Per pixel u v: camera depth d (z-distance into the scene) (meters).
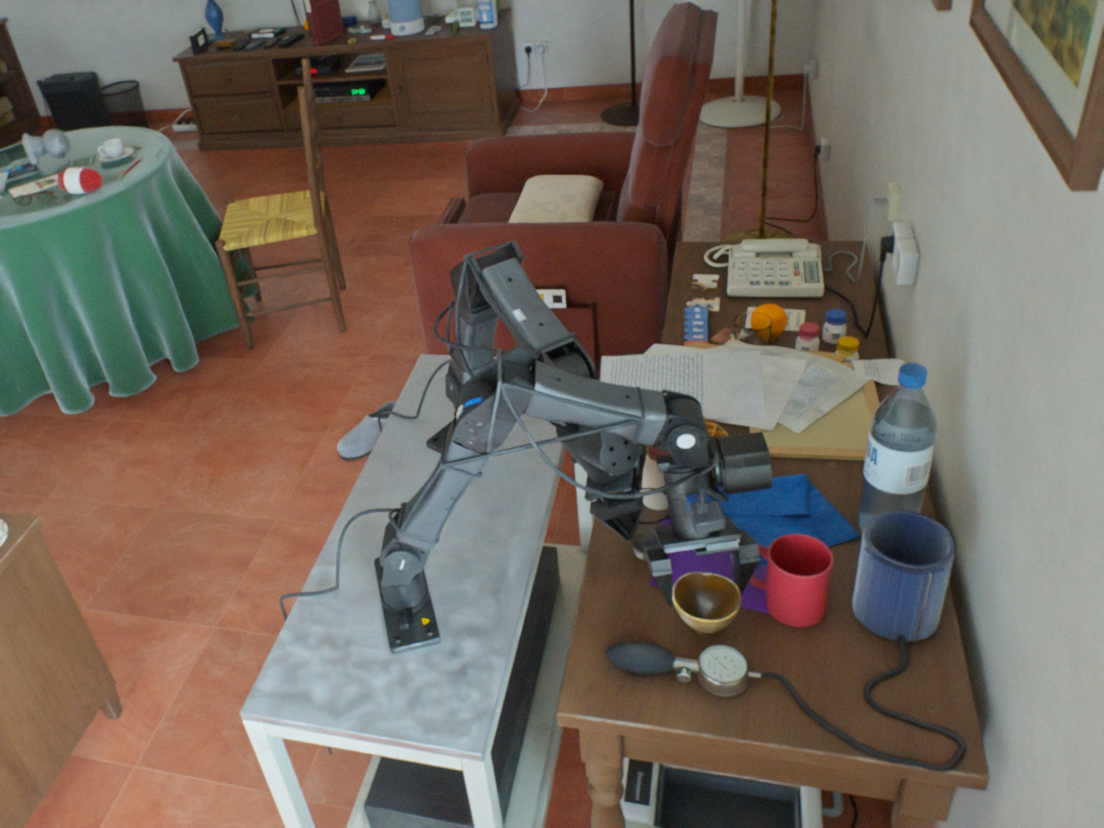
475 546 1.498
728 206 3.931
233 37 5.403
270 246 4.282
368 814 1.609
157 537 2.739
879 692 1.185
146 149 3.400
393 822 1.600
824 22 3.984
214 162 5.321
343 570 1.498
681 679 1.227
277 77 5.154
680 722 1.193
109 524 2.820
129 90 5.782
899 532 1.264
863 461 1.532
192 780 2.055
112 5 5.765
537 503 1.559
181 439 3.130
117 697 2.209
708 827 1.721
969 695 1.163
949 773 1.089
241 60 5.132
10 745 1.872
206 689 2.255
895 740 1.130
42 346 3.109
